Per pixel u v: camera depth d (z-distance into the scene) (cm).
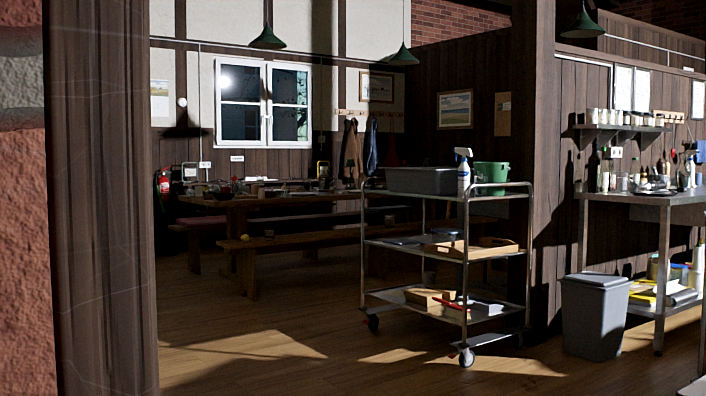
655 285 363.5
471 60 741.7
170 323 380.5
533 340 334.5
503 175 313.3
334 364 308.1
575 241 360.5
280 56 726.1
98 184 6.6
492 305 317.5
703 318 253.7
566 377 287.8
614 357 315.2
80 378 6.6
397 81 842.2
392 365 306.6
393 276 529.1
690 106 446.6
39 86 6.0
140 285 7.0
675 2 828.8
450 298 340.8
